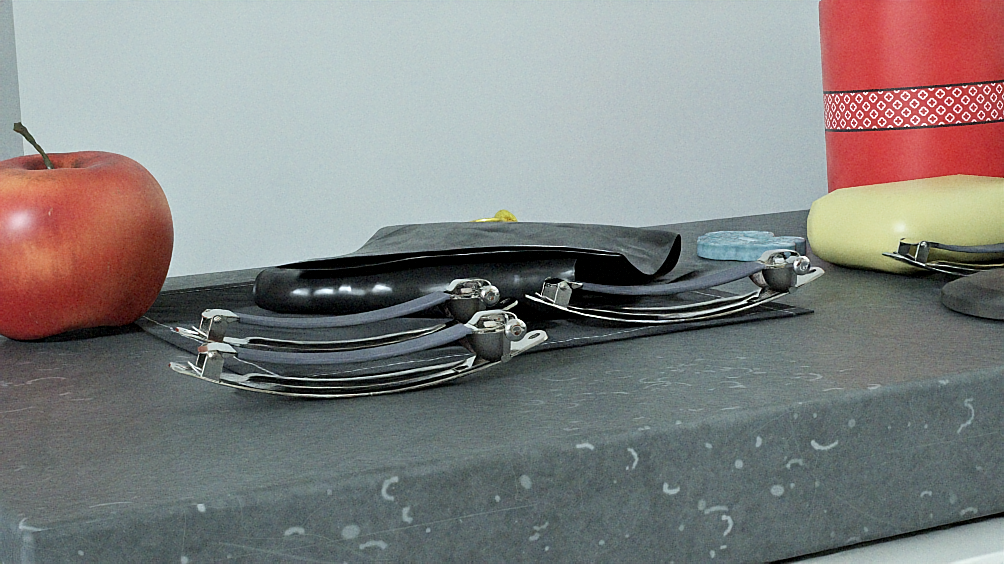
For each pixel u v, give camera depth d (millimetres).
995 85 712
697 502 428
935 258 615
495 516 402
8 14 676
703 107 827
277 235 737
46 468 400
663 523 424
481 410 441
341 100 743
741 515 434
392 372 488
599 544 416
